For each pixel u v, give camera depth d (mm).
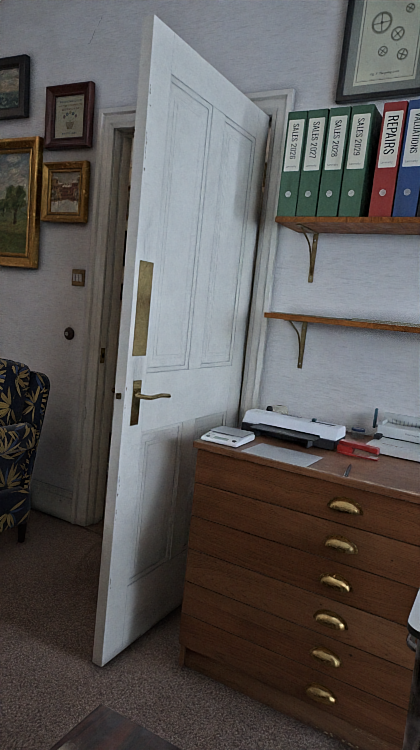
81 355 2922
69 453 3008
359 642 1575
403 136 1853
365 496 1539
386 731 1554
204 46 2452
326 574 1605
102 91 2742
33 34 2939
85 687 1770
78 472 2952
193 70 1798
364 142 1900
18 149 3000
